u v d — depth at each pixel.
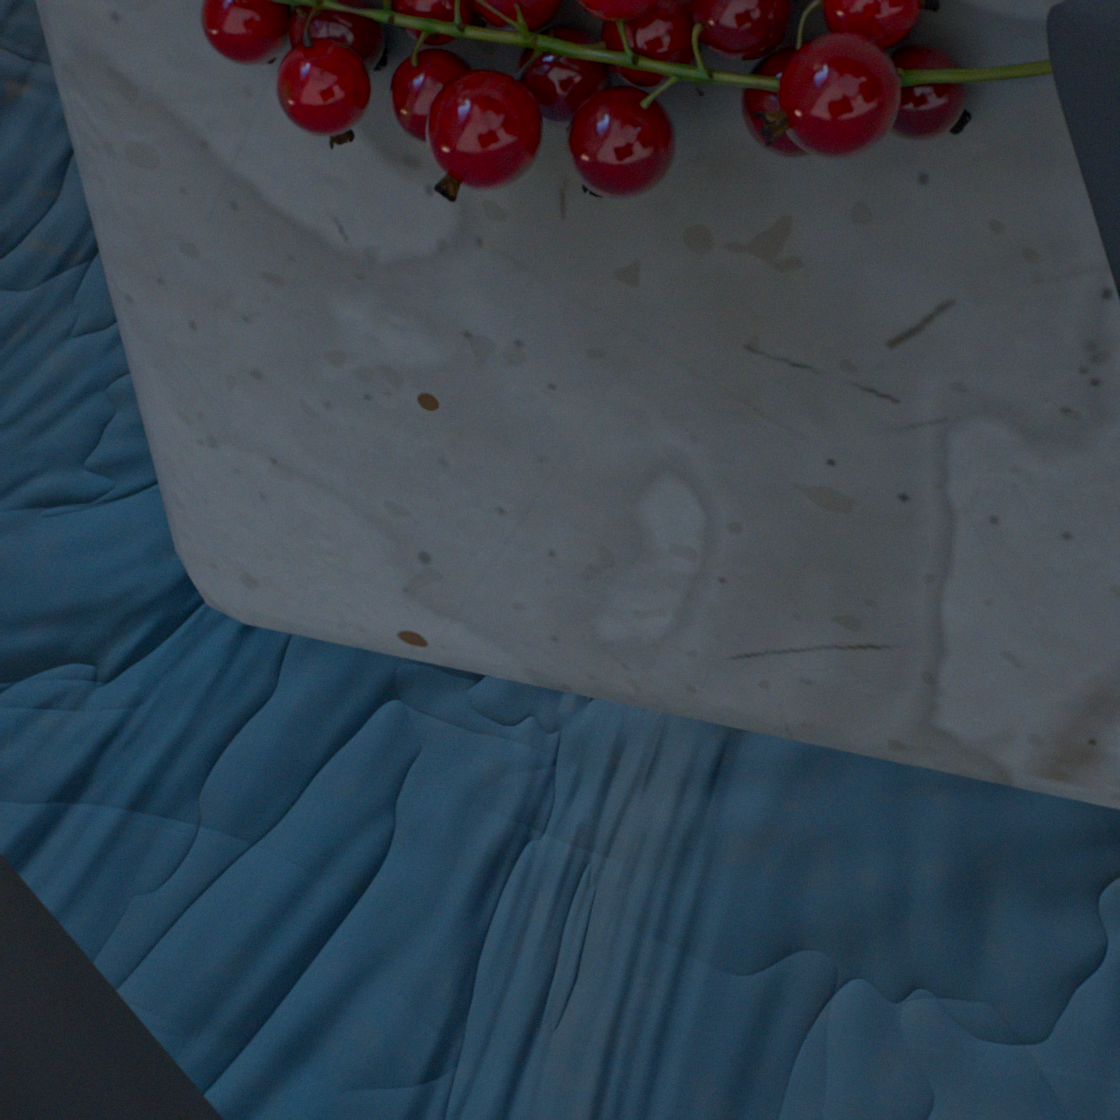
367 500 0.218
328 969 0.420
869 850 0.428
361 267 0.194
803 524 0.201
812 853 0.429
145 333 0.212
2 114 0.661
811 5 0.155
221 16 0.170
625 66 0.158
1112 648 0.200
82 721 0.476
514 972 0.416
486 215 0.185
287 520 0.225
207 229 0.197
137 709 0.477
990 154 0.164
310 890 0.437
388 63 0.176
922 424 0.187
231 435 0.217
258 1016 0.413
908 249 0.173
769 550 0.205
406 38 0.174
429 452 0.210
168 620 0.496
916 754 0.221
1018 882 0.421
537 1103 0.390
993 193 0.167
